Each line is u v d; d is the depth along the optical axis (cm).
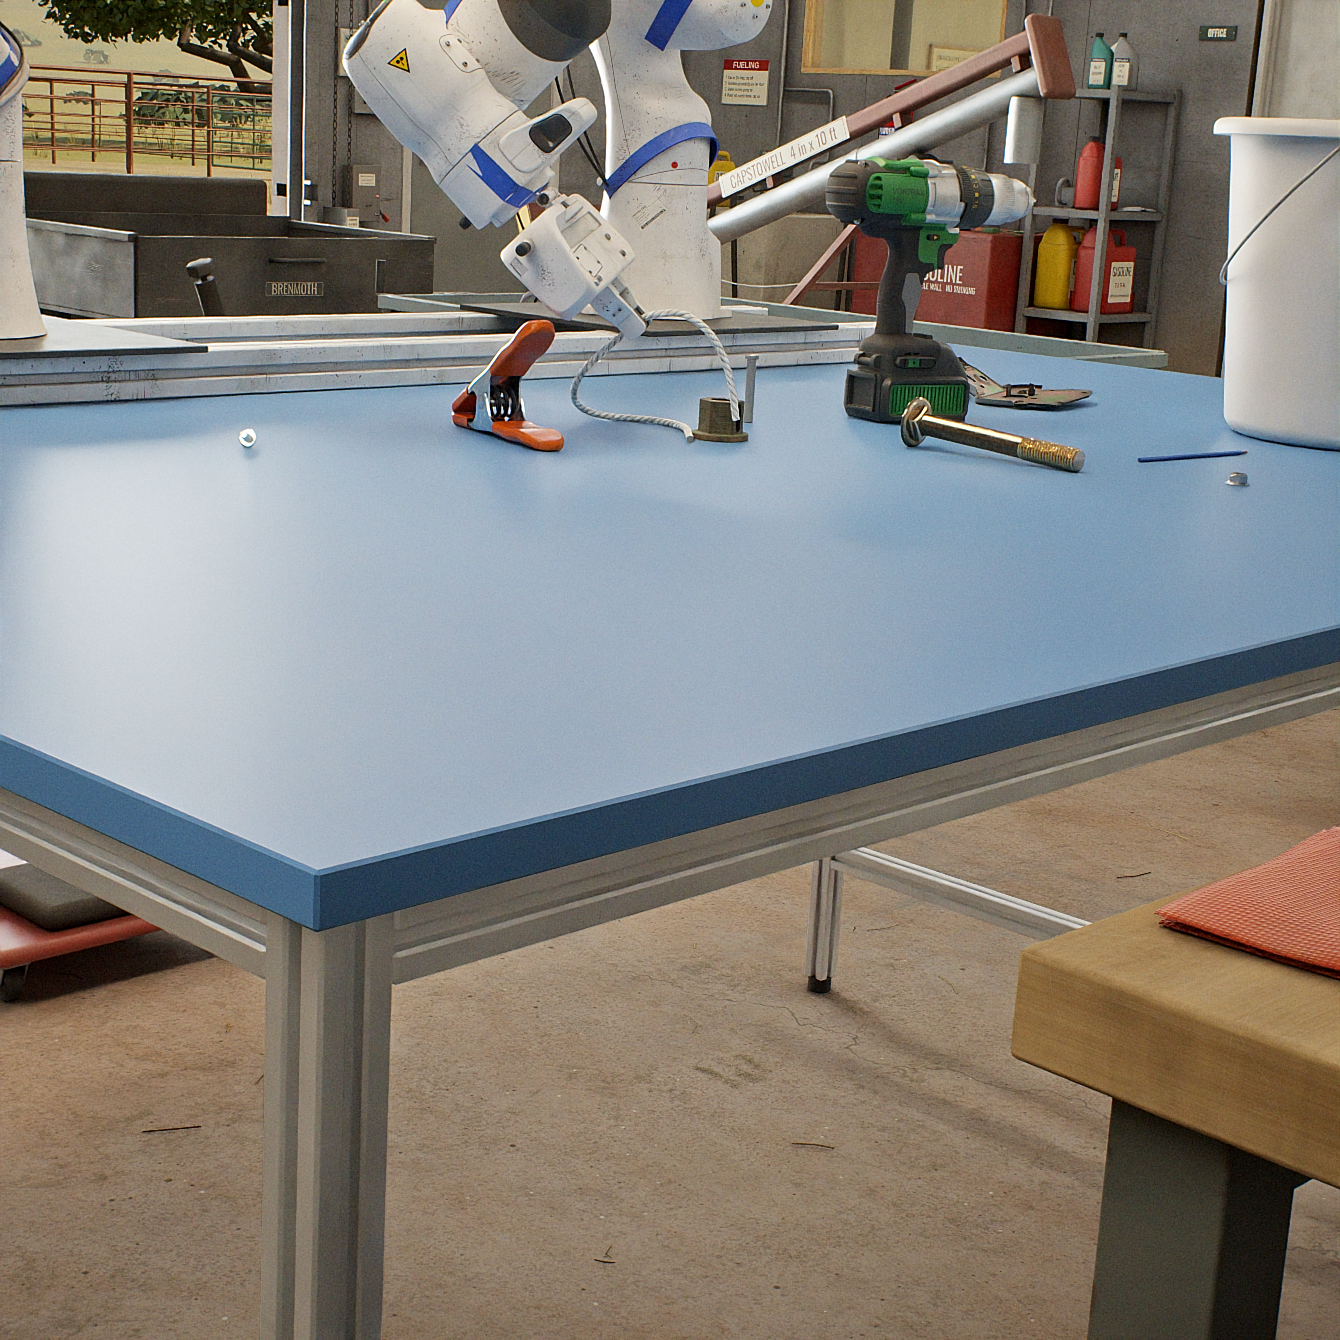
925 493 158.7
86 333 189.3
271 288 616.7
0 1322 214.0
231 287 607.6
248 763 84.0
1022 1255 237.5
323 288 628.9
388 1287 223.8
